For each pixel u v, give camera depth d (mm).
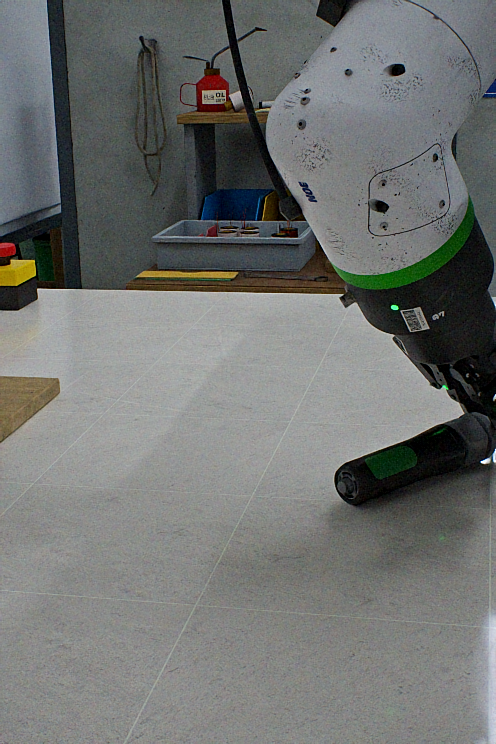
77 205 2921
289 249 2330
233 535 801
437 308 774
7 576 748
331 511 836
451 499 852
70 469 932
